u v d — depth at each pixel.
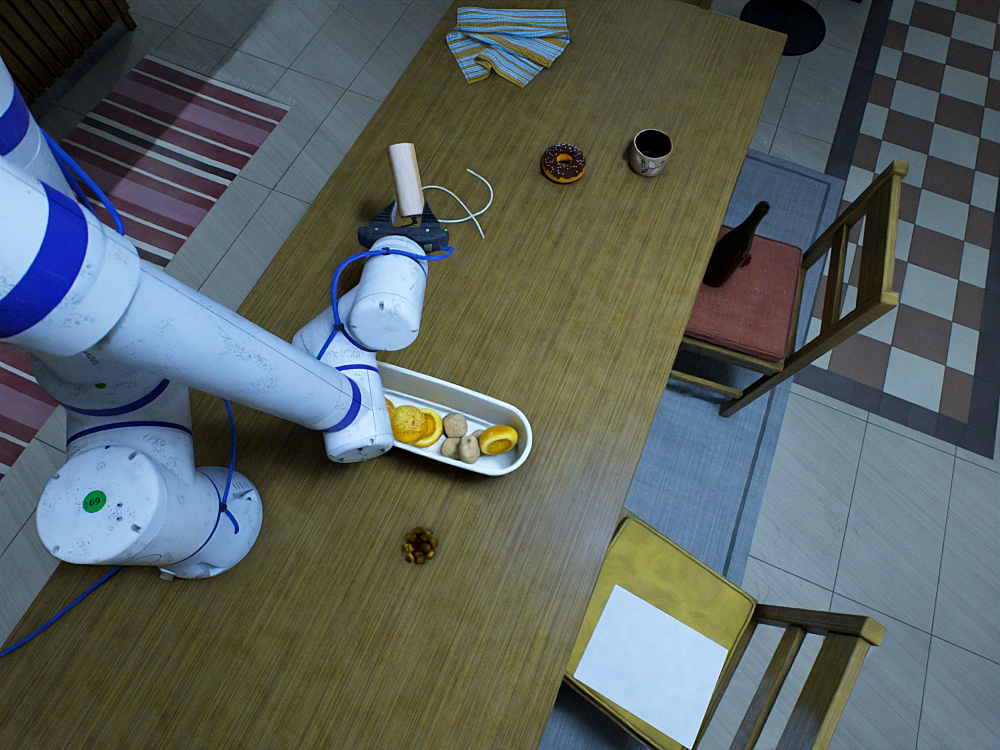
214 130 2.232
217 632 0.886
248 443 1.000
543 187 1.224
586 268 1.150
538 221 1.191
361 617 0.898
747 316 1.421
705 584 1.183
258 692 0.857
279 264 1.138
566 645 0.889
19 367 1.843
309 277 1.129
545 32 1.377
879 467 1.783
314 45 2.426
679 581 1.182
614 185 1.230
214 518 0.829
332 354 0.772
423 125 1.283
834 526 1.712
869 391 1.879
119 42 2.409
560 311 1.111
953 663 1.577
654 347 1.086
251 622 0.892
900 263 2.071
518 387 1.050
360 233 0.874
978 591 1.650
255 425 1.012
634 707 1.096
